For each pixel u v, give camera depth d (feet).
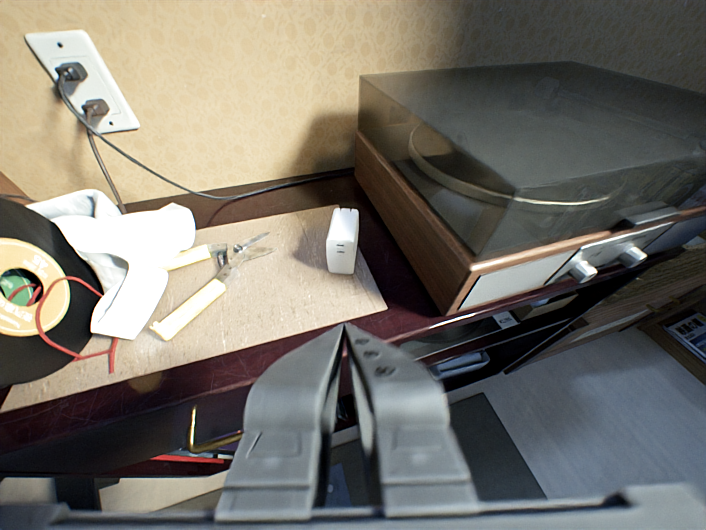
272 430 0.209
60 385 0.825
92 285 0.987
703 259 1.863
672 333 3.207
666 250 1.242
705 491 2.397
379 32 1.326
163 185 1.575
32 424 0.755
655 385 3.064
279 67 1.314
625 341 3.452
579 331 2.394
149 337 0.940
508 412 2.893
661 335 3.360
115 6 1.006
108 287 0.963
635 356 3.310
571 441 2.698
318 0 1.170
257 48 1.233
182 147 1.453
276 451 0.193
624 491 0.168
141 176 1.500
